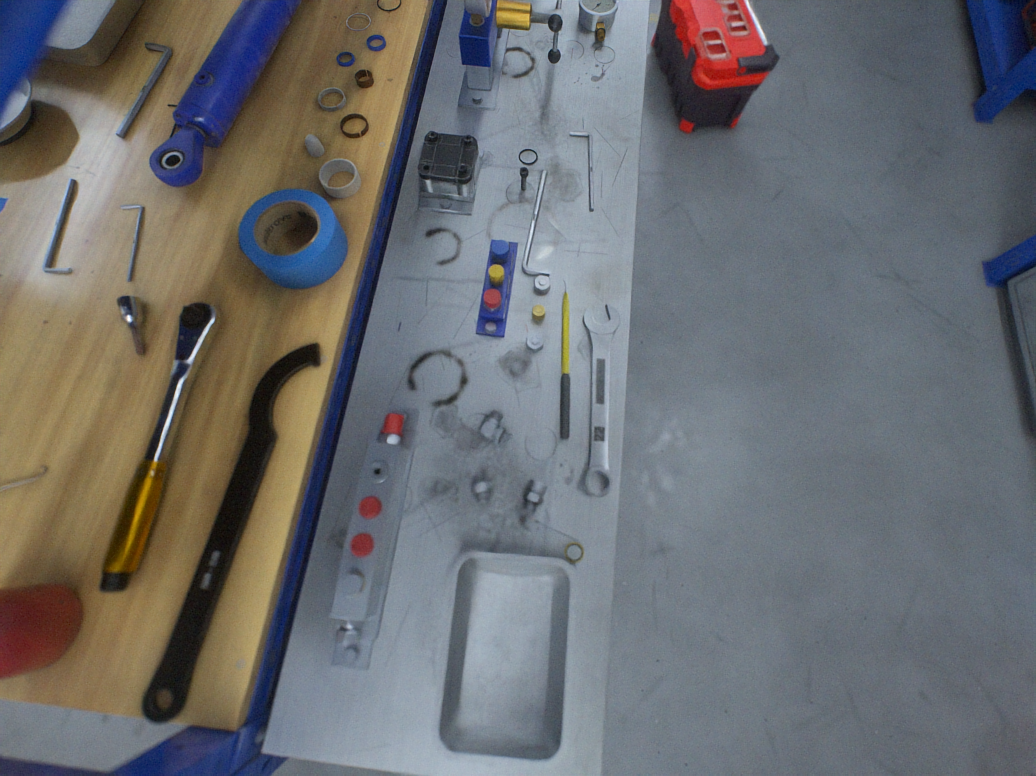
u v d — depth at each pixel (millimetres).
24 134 680
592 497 577
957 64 2013
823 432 1514
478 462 588
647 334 1608
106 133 683
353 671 516
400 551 555
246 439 543
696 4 1697
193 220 641
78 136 681
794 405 1540
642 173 1813
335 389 595
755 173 1822
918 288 1680
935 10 2111
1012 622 1353
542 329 644
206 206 648
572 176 722
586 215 701
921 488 1465
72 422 554
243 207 648
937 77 1989
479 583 544
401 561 551
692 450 1490
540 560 526
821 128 1895
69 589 496
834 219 1763
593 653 525
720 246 1719
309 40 745
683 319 1628
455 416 605
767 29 2059
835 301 1658
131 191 653
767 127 1892
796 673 1305
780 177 1818
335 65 730
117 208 645
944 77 1989
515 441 596
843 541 1413
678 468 1472
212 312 578
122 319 576
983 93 1966
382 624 531
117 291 607
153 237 632
